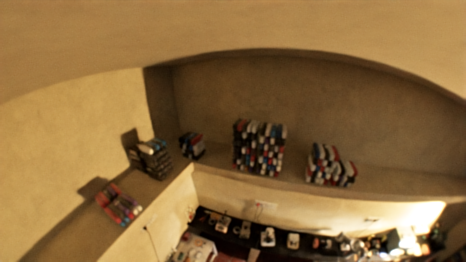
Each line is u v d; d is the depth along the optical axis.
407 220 0.818
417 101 0.491
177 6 0.175
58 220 0.430
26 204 0.255
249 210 1.835
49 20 0.061
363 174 0.826
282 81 0.976
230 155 1.245
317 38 0.342
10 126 0.199
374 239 1.142
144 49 0.433
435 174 0.483
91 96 0.648
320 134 1.029
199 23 0.276
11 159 0.206
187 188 1.911
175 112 1.490
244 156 0.964
